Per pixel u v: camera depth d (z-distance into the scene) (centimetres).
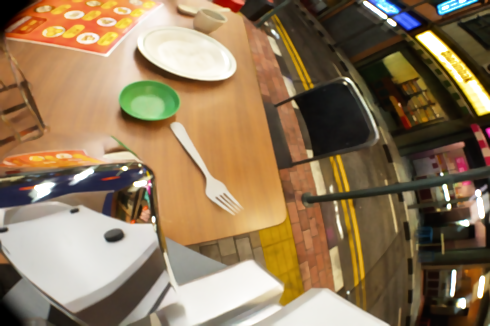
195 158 21.5
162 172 19.0
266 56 193.5
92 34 14.7
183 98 23.4
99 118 15.4
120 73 17.7
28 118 9.8
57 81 12.0
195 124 23.6
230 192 24.0
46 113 11.2
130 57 18.9
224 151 25.4
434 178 82.8
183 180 20.3
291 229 129.6
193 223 19.4
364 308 163.6
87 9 13.5
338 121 67.8
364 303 166.2
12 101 8.3
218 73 27.3
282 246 118.5
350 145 62.9
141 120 18.7
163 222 17.2
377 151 358.3
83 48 14.0
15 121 8.7
